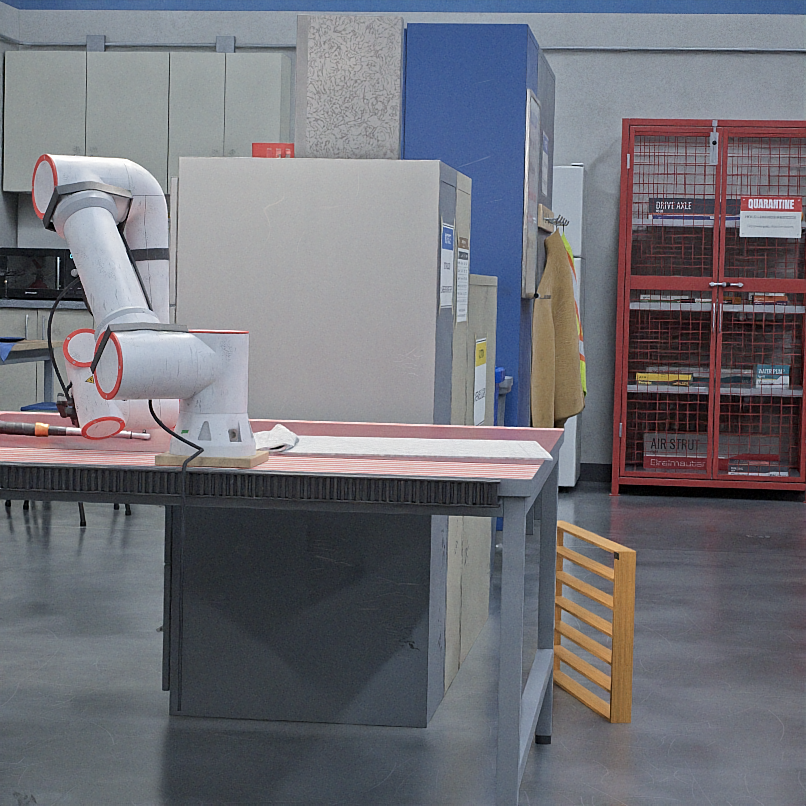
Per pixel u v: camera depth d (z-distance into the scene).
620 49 11.185
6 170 11.392
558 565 5.608
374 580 4.883
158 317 3.807
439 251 4.864
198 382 3.536
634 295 11.273
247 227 4.879
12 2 11.508
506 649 3.484
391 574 4.877
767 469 10.564
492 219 7.551
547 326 8.336
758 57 11.124
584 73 11.246
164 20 11.527
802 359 11.111
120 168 3.765
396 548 4.872
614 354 11.303
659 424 11.291
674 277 10.492
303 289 4.869
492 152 7.539
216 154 11.238
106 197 3.705
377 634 4.888
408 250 4.833
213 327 4.901
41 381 11.091
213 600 4.935
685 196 11.211
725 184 10.436
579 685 5.417
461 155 7.554
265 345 4.888
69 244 3.677
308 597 4.905
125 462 3.590
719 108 11.164
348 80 5.066
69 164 3.716
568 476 10.594
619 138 11.240
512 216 7.541
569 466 10.591
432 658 4.978
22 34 11.635
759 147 11.103
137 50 11.555
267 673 4.927
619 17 11.207
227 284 4.892
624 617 4.983
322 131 5.078
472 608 5.998
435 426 4.716
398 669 4.886
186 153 11.259
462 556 5.645
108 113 11.303
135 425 3.798
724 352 10.491
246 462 3.524
